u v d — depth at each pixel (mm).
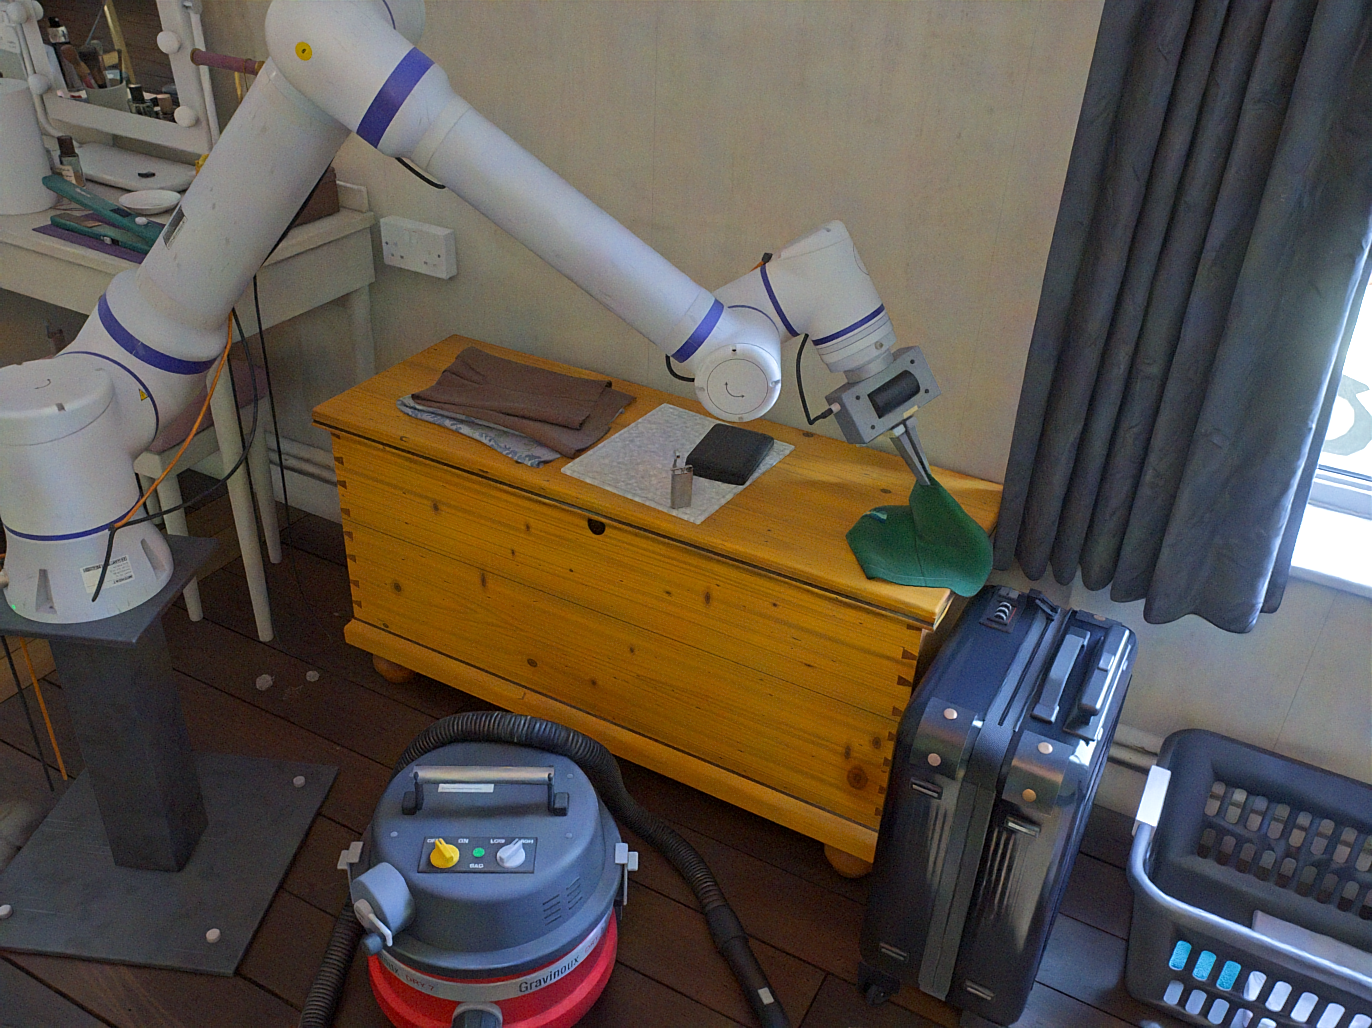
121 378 1526
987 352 1774
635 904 1808
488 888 1420
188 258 1488
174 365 1562
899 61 1646
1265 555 1593
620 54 1843
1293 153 1335
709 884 1791
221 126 2322
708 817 1966
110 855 1836
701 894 1783
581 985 1568
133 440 1520
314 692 2191
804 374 1942
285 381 2574
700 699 1826
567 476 1775
